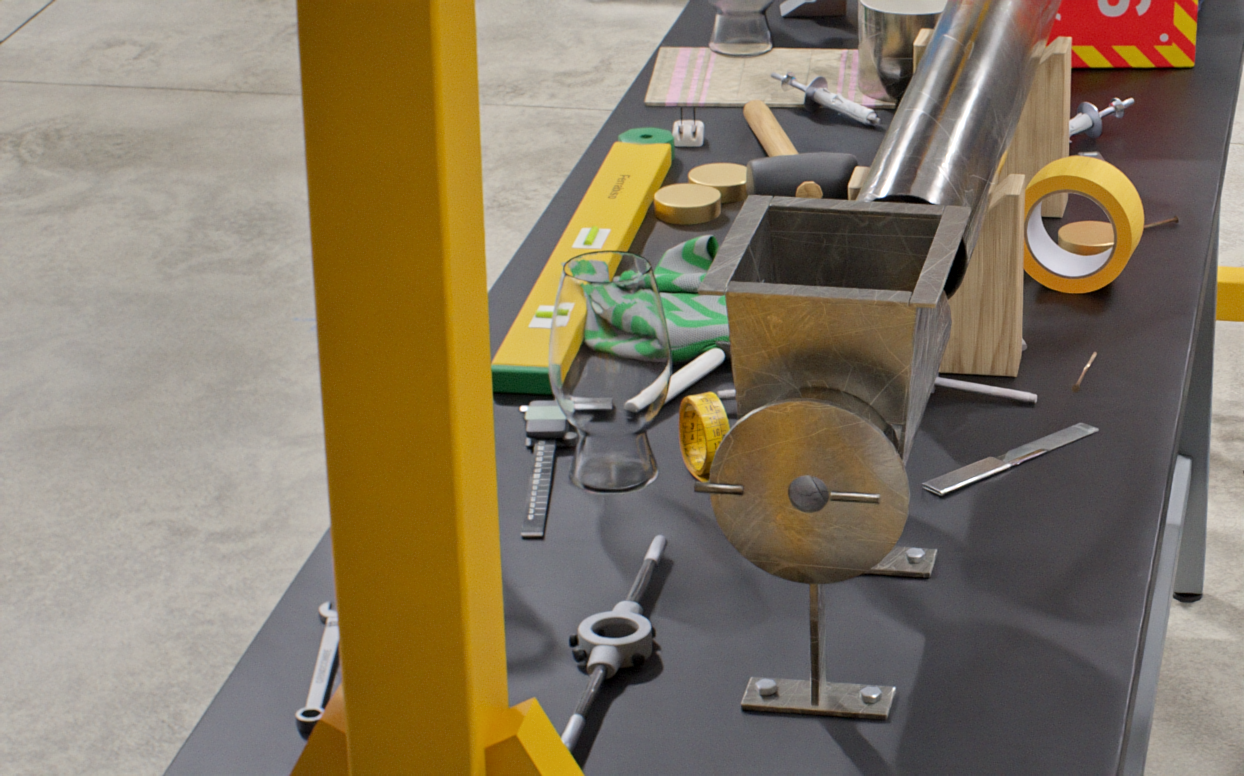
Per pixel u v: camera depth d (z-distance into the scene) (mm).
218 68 6047
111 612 4117
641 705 2306
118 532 4319
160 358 4839
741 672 2353
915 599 2462
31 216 5348
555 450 2680
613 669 2328
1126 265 3077
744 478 2222
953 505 2608
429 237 1618
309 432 4620
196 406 4689
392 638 1707
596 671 2317
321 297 1636
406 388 1651
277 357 4854
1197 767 3856
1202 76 3581
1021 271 2831
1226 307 4708
